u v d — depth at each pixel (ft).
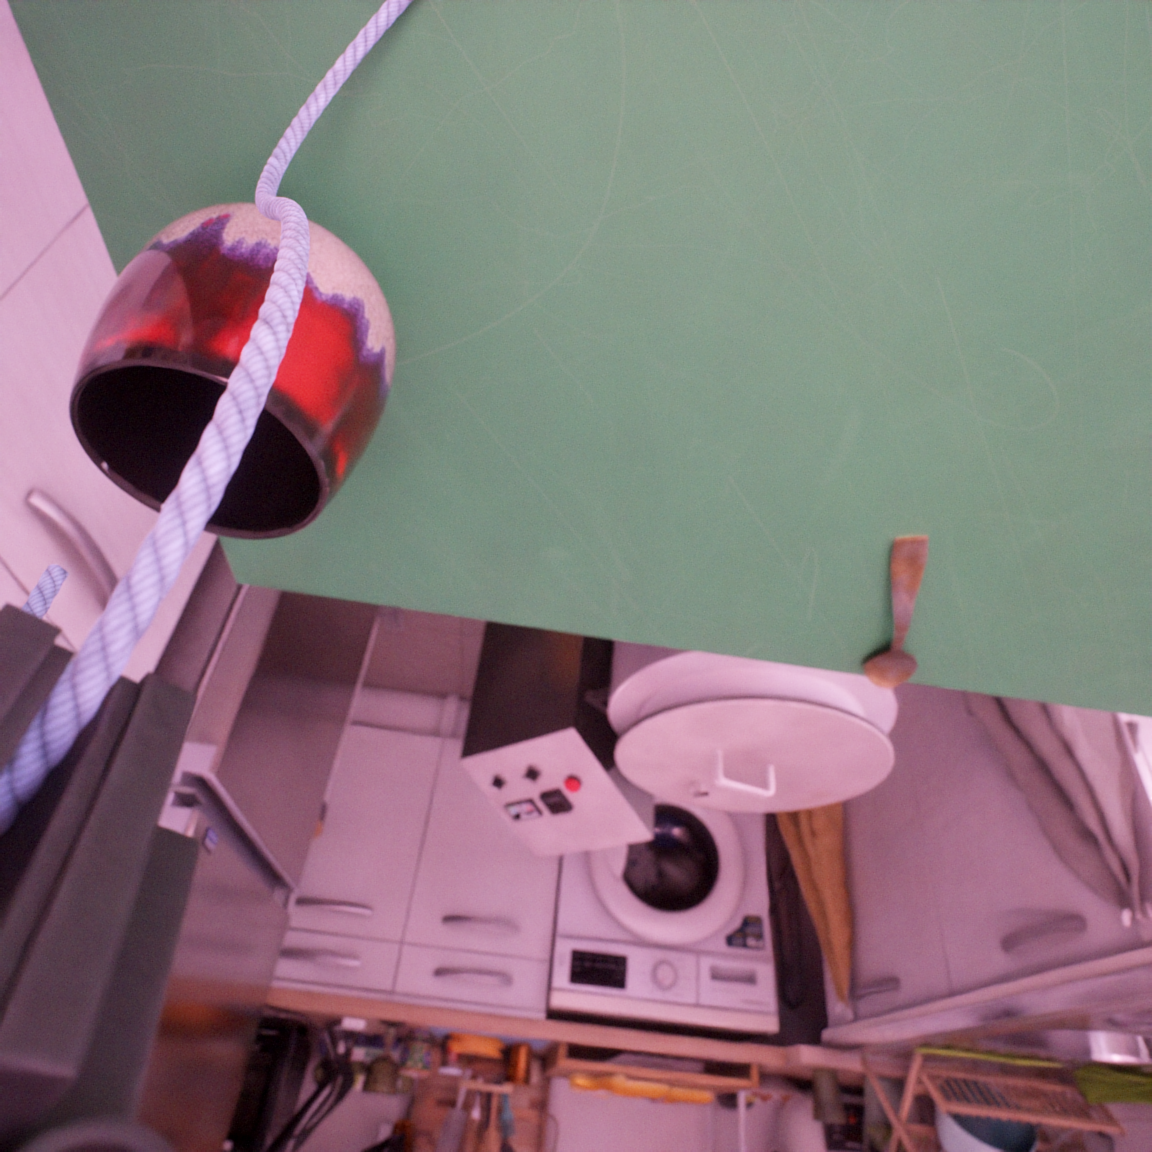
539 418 1.030
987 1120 5.205
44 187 2.227
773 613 1.345
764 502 1.121
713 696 3.359
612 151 0.743
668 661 3.425
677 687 3.507
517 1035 6.243
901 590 1.224
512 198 0.790
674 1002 6.388
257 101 0.735
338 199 0.807
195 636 3.488
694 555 1.235
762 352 0.913
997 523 1.111
